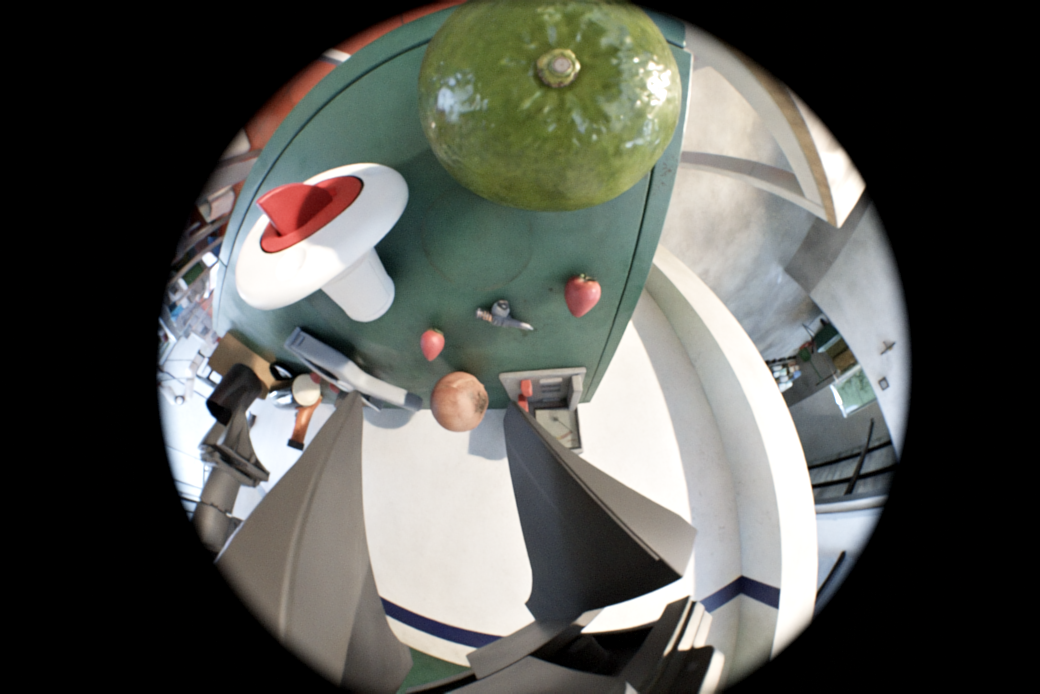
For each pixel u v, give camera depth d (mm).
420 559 185
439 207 71
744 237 585
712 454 243
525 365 213
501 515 240
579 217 82
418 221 75
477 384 205
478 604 143
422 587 151
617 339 177
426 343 137
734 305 1099
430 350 140
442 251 94
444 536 216
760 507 119
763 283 817
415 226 77
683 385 334
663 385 341
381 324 139
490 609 138
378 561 165
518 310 142
